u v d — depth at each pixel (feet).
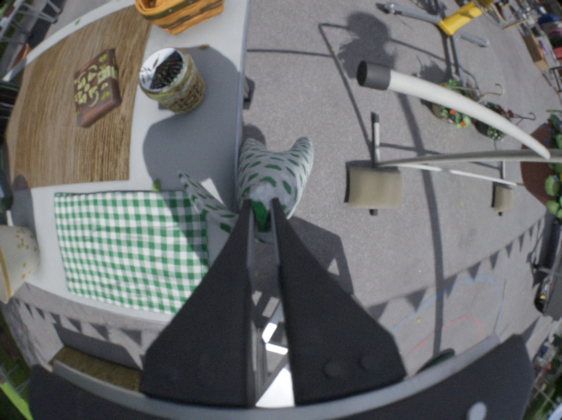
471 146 3.516
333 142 3.328
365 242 3.585
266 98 3.166
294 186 0.557
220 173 1.048
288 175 0.545
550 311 3.176
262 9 2.902
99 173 0.982
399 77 0.501
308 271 0.224
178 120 0.995
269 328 3.188
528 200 3.920
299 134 3.278
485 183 3.660
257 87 3.131
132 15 0.839
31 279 1.019
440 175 3.537
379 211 3.531
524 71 3.347
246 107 3.165
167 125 0.994
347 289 3.682
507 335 4.799
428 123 3.387
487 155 1.232
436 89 0.512
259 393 2.140
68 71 0.843
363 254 3.612
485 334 4.457
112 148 0.971
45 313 3.337
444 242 3.735
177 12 0.687
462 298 4.023
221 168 1.045
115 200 1.006
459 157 1.577
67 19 2.267
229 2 0.904
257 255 3.483
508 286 4.262
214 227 1.081
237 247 0.261
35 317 3.323
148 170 1.017
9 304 3.164
